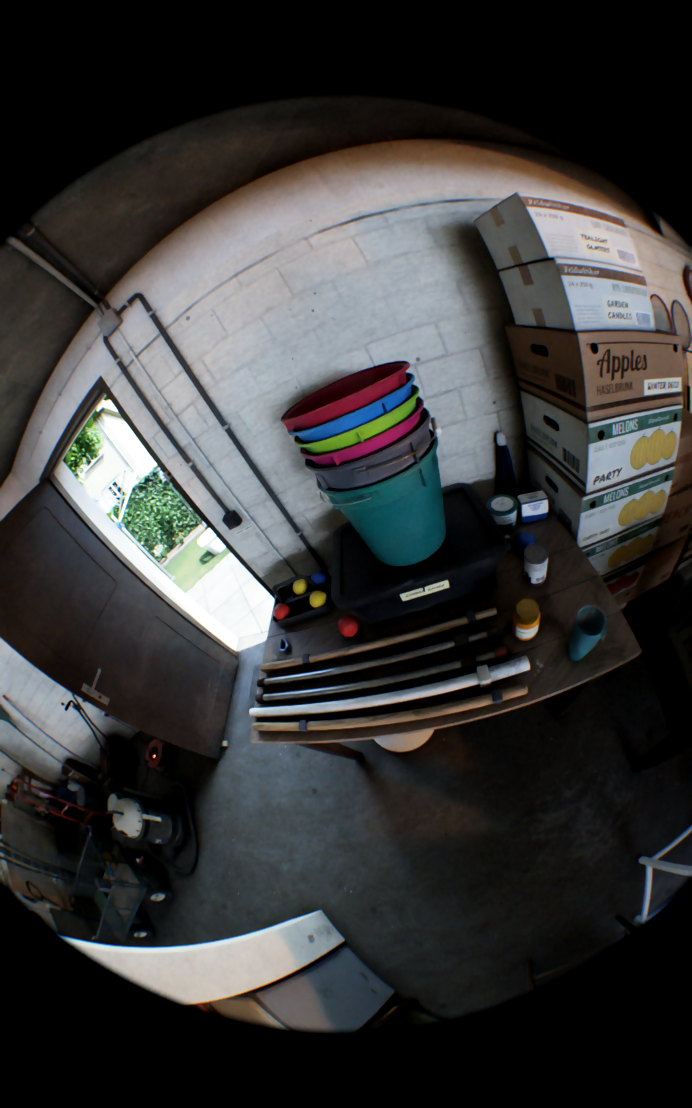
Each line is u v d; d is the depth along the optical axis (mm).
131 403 804
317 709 762
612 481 592
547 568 756
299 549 1341
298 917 655
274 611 1081
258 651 2174
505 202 184
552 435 703
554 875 443
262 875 907
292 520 1212
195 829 1203
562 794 725
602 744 766
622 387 396
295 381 823
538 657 608
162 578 1804
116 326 557
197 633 1874
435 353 742
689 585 438
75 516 1185
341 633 908
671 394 339
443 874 697
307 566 1419
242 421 914
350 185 310
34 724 1266
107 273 347
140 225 231
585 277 241
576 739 863
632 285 185
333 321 682
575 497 690
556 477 774
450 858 749
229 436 933
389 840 923
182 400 833
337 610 1042
